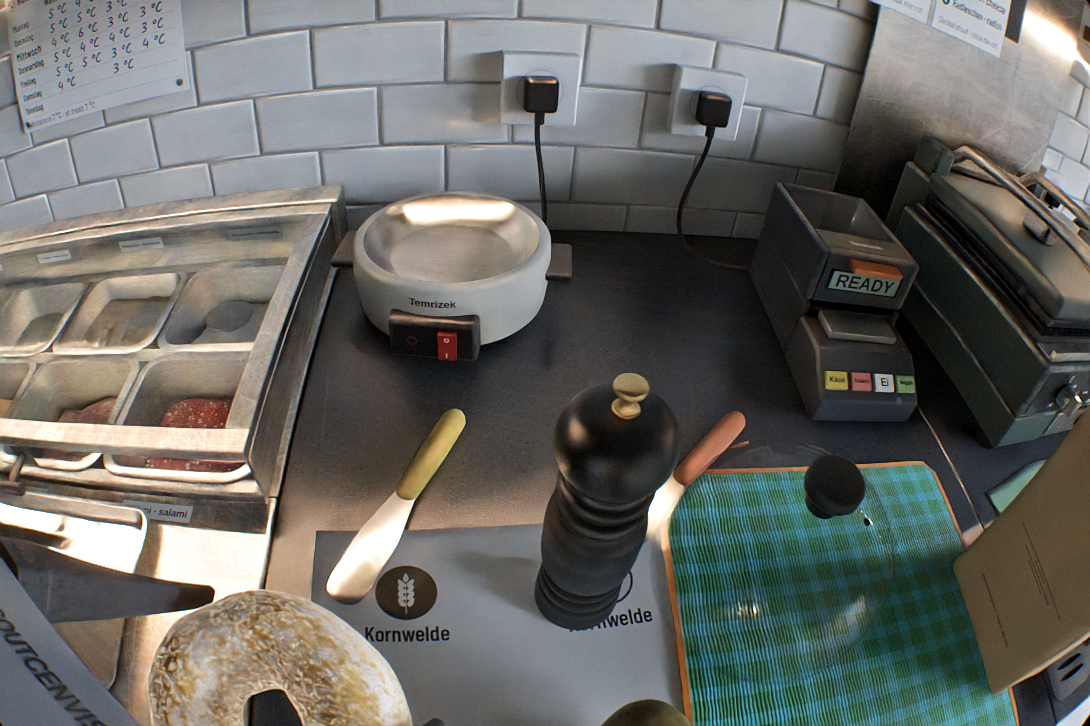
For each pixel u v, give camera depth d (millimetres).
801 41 570
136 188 603
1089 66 529
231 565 361
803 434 498
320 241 582
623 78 602
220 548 370
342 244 564
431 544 397
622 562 293
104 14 422
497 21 545
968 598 353
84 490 381
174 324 564
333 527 398
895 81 583
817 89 614
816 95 621
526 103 568
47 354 504
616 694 322
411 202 599
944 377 575
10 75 432
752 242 753
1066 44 497
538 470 454
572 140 652
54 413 502
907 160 665
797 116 641
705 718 306
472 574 382
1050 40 500
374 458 449
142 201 618
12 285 601
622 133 650
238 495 395
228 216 596
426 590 369
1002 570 320
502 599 370
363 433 467
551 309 606
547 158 665
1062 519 265
